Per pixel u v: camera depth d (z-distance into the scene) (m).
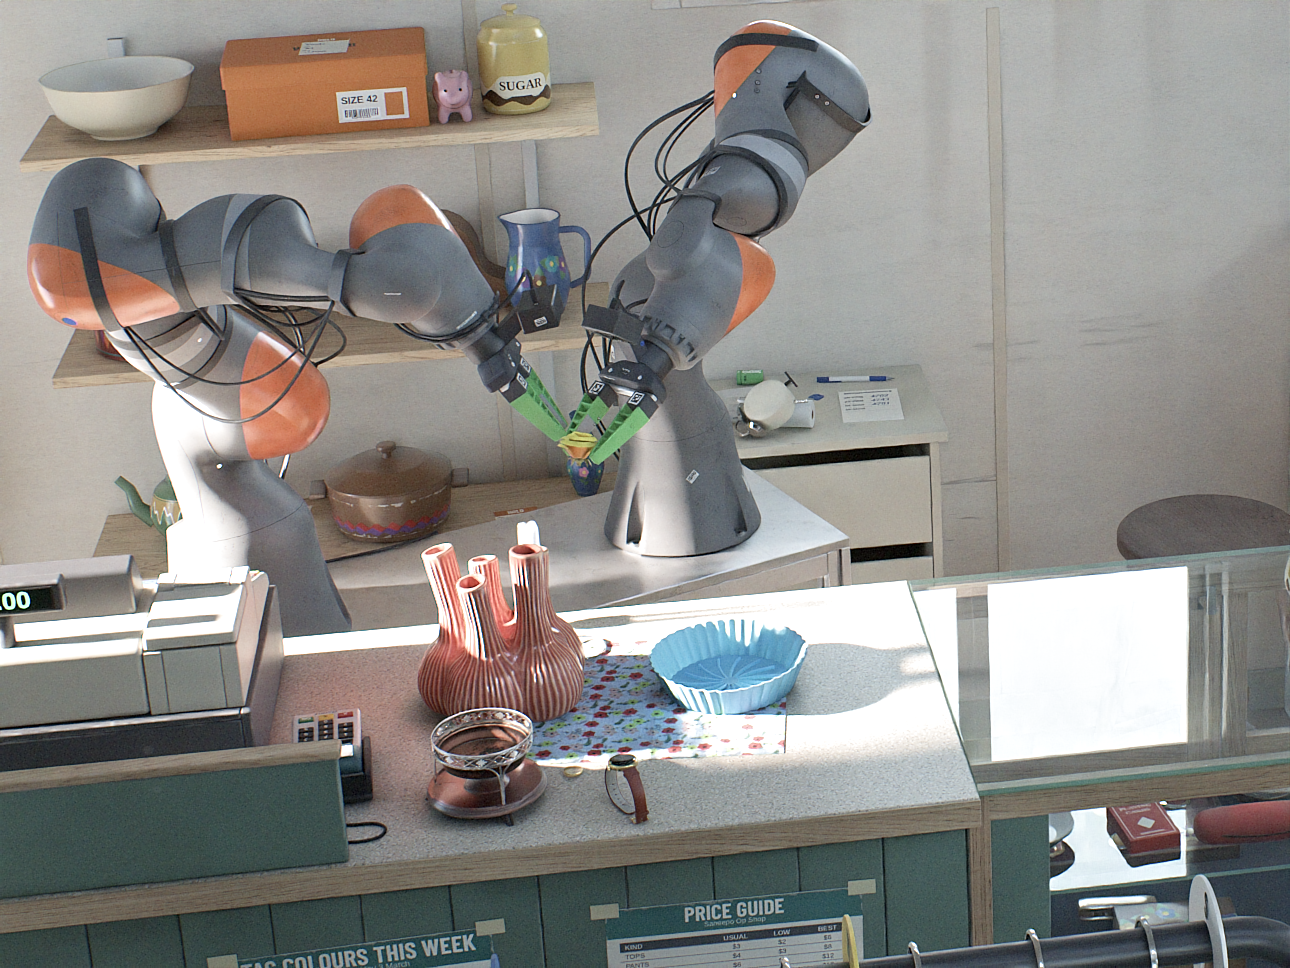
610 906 2.986
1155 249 4.772
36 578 2.963
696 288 3.412
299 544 3.623
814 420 4.497
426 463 4.477
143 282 3.157
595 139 4.526
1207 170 4.739
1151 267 4.782
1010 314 4.764
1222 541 4.288
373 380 4.597
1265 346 4.873
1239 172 4.751
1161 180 4.730
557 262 4.391
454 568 3.171
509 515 4.539
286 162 4.446
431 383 4.617
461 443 4.663
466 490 4.649
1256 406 4.910
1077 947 1.563
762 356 4.708
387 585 3.860
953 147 4.642
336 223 4.495
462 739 3.036
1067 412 4.847
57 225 3.167
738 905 3.015
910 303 4.724
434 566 3.160
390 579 3.879
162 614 3.025
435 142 4.176
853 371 4.720
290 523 3.611
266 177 4.449
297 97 4.162
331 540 4.456
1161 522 4.363
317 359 4.258
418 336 3.234
